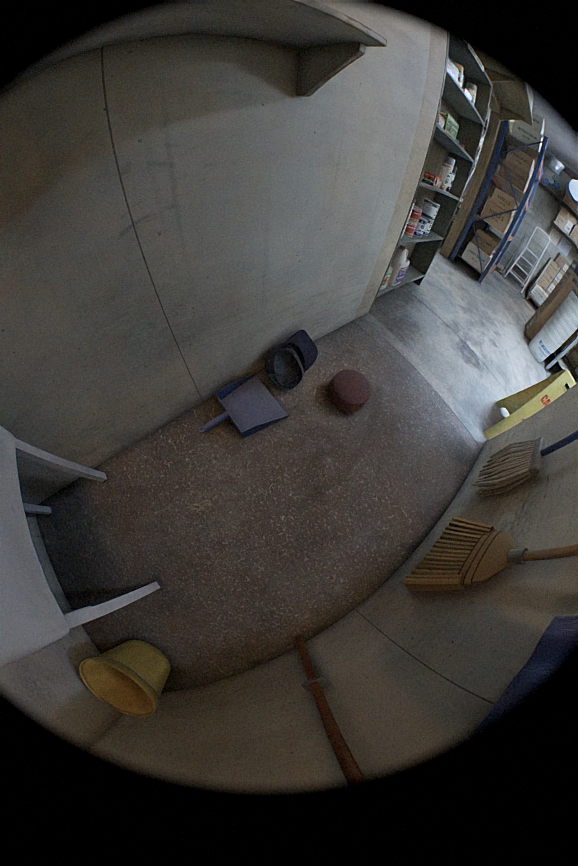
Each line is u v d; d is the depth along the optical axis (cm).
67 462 57.6
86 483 78.4
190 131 22.2
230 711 20.6
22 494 57.0
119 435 78.9
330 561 69.2
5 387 32.8
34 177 12.0
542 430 46.1
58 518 67.9
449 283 168.7
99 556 63.4
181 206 35.3
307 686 25.0
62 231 23.7
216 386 96.8
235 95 17.9
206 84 13.8
